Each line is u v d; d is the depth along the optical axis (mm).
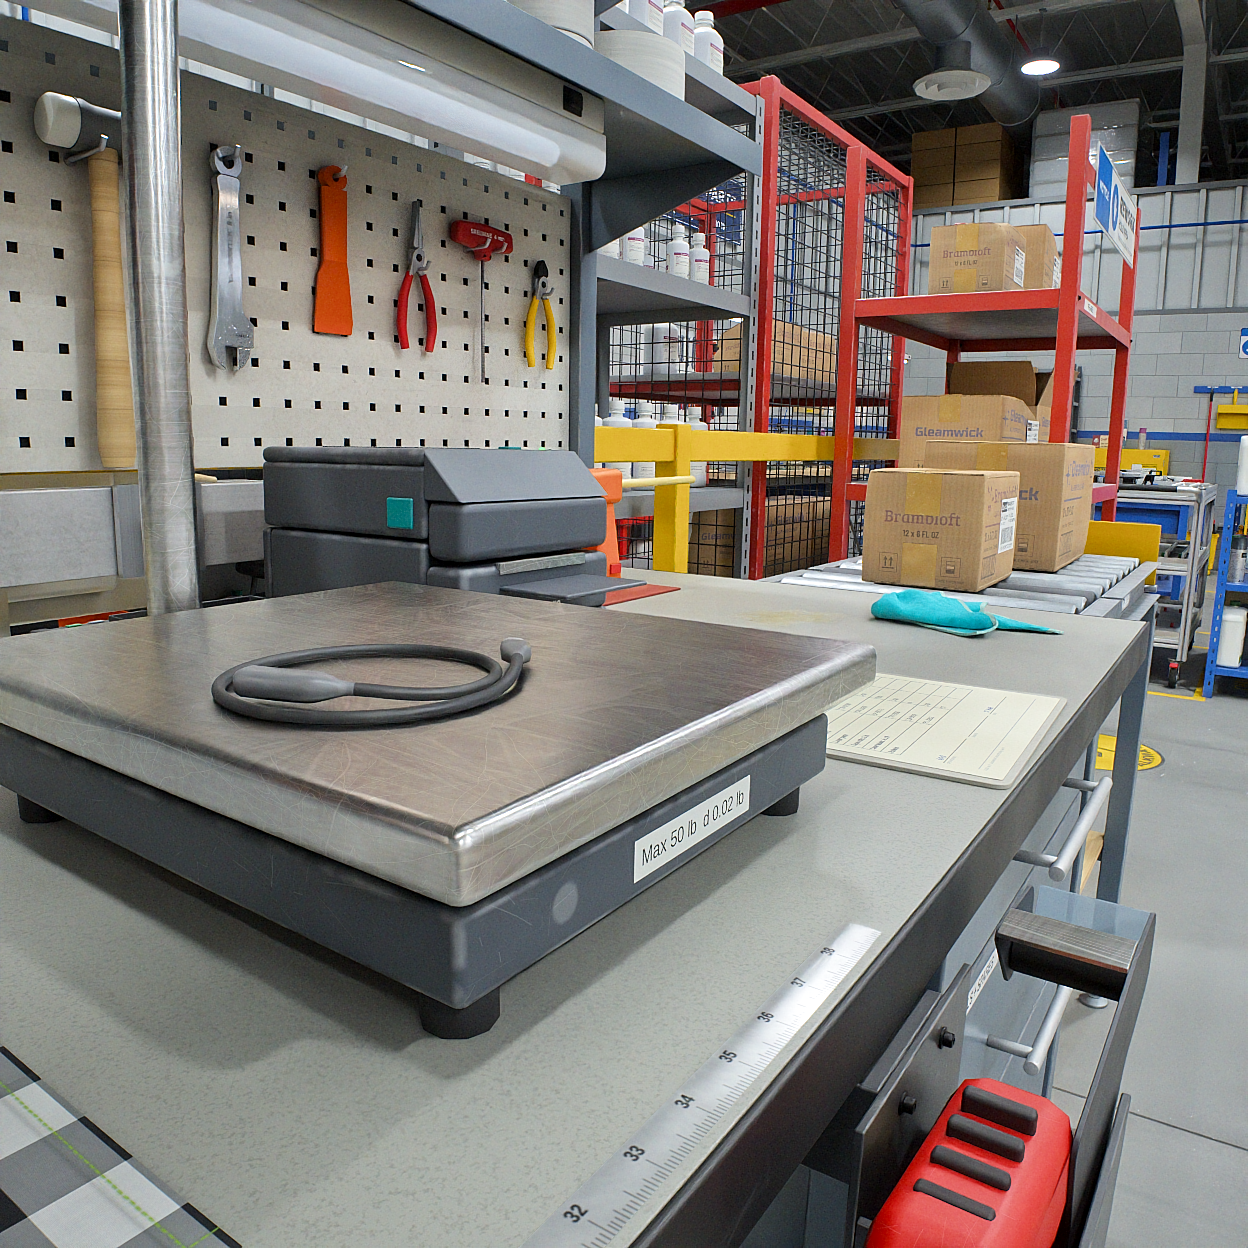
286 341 994
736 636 498
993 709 672
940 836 458
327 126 1000
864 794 513
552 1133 255
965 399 2120
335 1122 257
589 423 1411
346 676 401
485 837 250
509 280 1261
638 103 987
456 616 543
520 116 908
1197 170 8885
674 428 1767
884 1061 360
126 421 827
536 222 1290
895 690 722
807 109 2298
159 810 359
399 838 254
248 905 333
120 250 809
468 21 780
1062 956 413
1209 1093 1570
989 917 695
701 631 510
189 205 886
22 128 756
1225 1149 1435
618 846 337
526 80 910
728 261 7111
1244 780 3136
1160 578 6489
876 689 724
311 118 982
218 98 895
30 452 798
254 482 969
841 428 2251
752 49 11358
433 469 757
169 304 537
